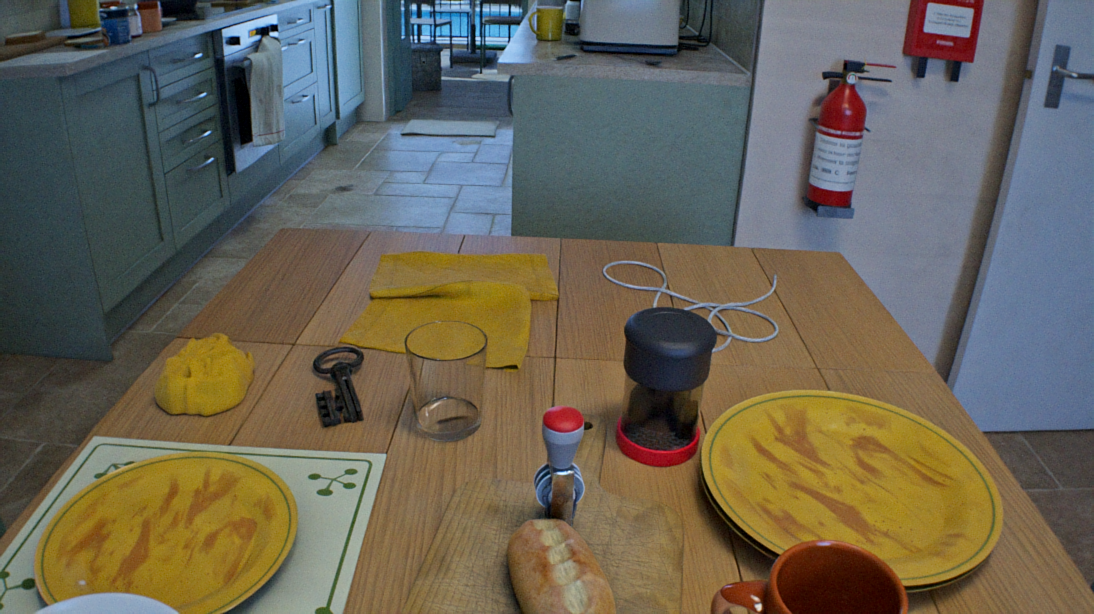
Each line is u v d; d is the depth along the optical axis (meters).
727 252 1.175
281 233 1.190
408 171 4.095
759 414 0.722
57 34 2.390
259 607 0.517
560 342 0.895
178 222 2.642
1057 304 1.855
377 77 5.008
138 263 2.380
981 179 1.858
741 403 0.731
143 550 0.547
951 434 0.740
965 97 1.770
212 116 2.873
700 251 1.175
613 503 0.617
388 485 0.654
